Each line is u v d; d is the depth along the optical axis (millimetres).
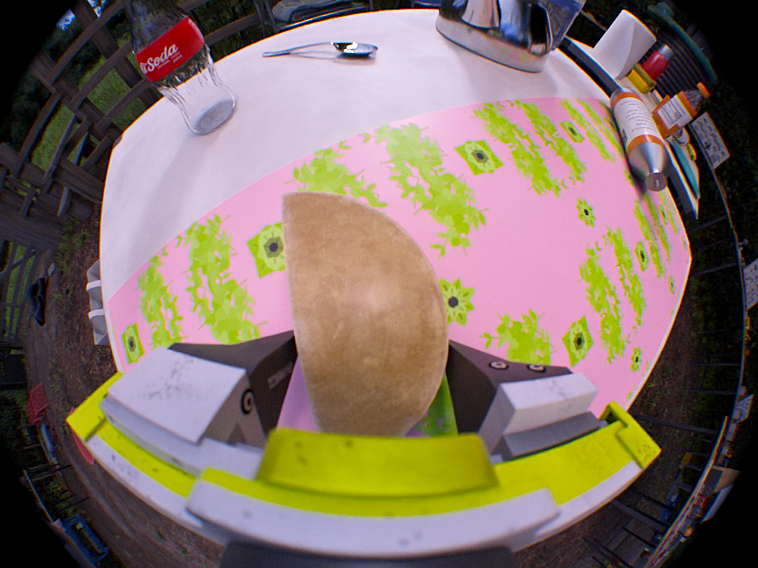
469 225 141
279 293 131
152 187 144
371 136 150
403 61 172
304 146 150
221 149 150
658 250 150
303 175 144
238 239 136
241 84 165
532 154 155
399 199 142
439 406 123
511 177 149
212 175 146
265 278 132
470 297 134
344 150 148
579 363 128
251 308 129
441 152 150
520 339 131
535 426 52
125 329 122
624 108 142
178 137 153
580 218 147
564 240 143
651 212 159
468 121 157
